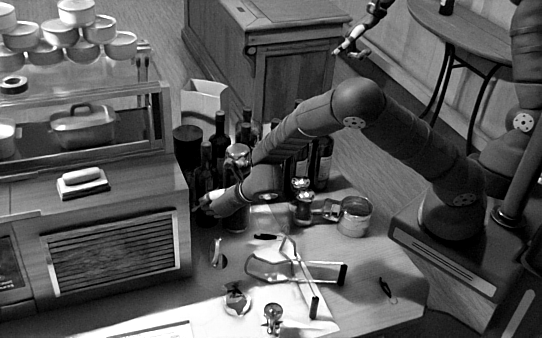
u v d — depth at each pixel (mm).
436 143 1071
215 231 1669
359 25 1582
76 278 1345
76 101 1244
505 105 2895
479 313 2370
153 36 4588
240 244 1629
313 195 1653
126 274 1393
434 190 1201
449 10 2890
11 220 1180
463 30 2752
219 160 1735
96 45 1338
